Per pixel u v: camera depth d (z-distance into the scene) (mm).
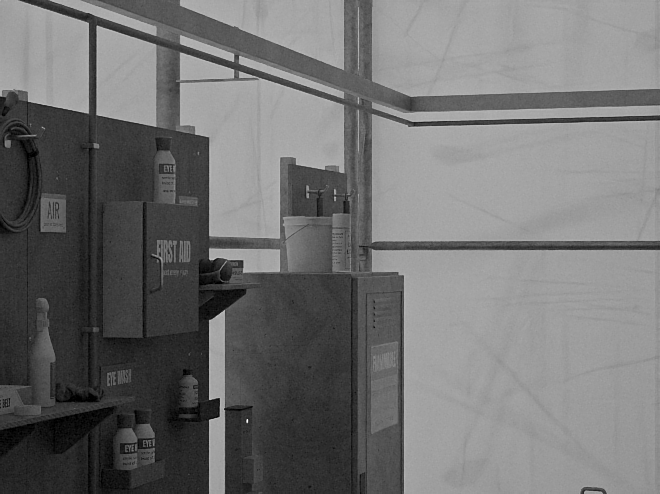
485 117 7845
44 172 3997
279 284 5203
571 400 7705
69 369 4130
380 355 5392
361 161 7885
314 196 6152
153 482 4653
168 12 4760
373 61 8019
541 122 7431
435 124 7586
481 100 7500
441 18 7913
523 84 7787
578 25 7703
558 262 7726
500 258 7815
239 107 6362
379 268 8004
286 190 5954
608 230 7652
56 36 4831
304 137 7172
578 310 7695
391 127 7990
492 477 7823
